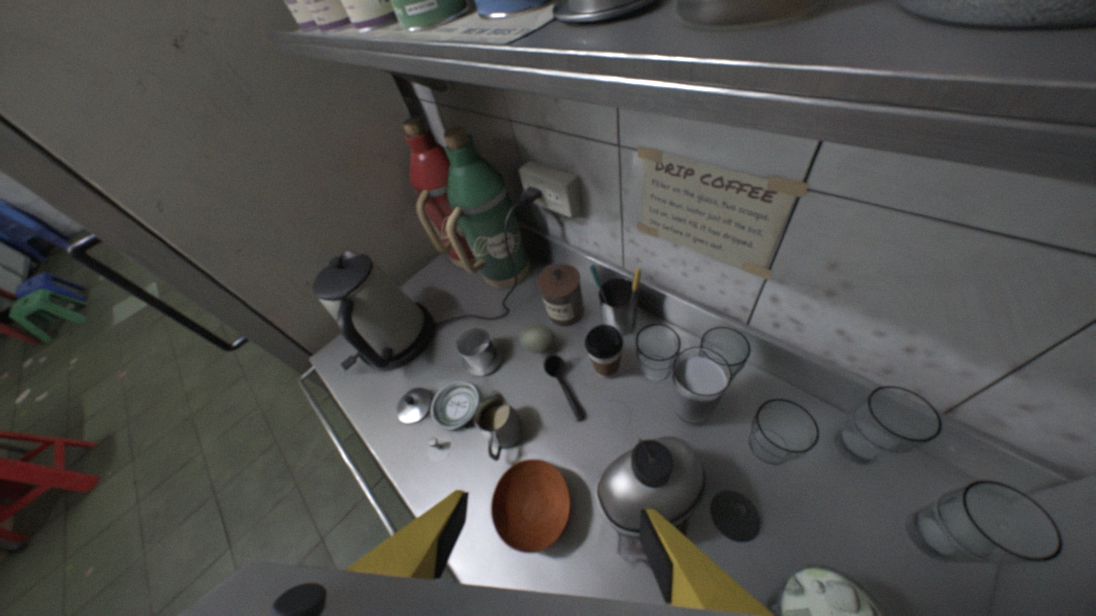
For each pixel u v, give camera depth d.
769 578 0.456
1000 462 0.439
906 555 0.444
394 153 0.858
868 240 0.392
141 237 0.610
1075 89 0.106
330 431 0.743
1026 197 0.291
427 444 0.662
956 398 0.440
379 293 0.694
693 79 0.177
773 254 0.482
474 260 0.933
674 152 0.483
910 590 0.425
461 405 0.689
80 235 3.906
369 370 0.800
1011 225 0.308
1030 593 0.370
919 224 0.351
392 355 0.769
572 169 0.646
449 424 0.665
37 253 3.610
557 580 0.497
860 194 0.368
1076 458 0.393
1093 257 0.289
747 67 0.159
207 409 1.961
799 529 0.480
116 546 1.567
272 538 1.455
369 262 0.687
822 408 0.567
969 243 0.335
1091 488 0.370
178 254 0.659
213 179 0.645
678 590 0.100
